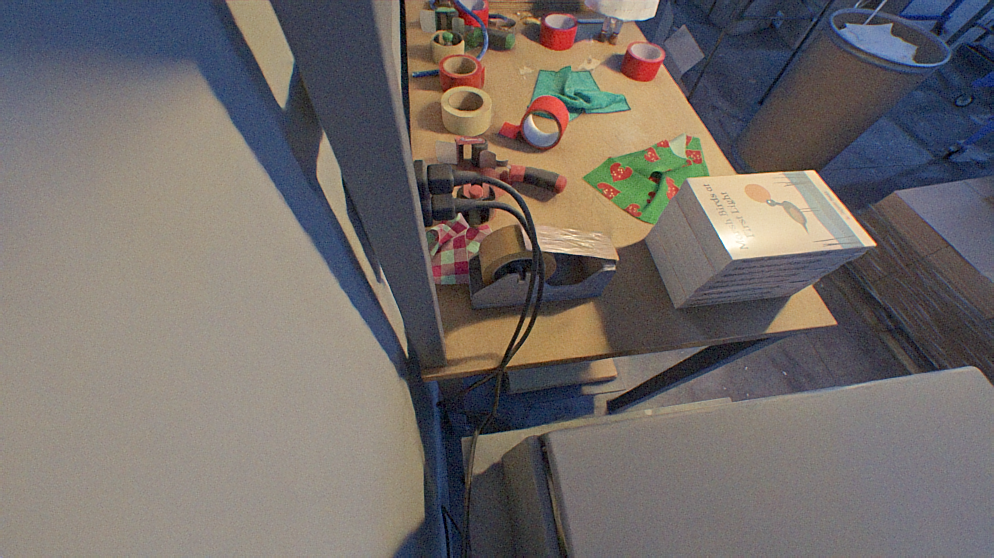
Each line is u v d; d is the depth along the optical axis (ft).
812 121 5.838
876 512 0.894
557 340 1.806
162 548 0.284
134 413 0.271
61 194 0.234
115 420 0.255
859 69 5.116
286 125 0.597
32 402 0.207
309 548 0.534
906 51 5.326
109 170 0.269
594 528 0.836
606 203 2.313
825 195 1.756
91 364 0.243
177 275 0.327
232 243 0.415
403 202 0.690
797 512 0.882
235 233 0.423
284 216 0.557
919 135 8.096
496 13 3.515
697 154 2.617
